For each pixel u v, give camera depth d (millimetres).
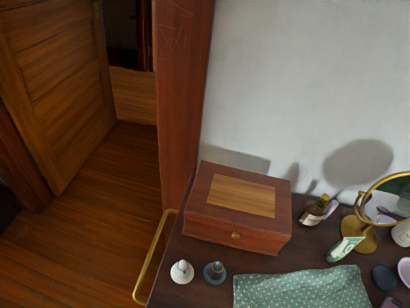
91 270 1080
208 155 615
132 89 2371
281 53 400
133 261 1152
